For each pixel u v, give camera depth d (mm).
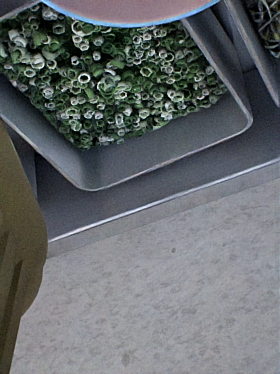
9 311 101
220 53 497
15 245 103
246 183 543
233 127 532
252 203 555
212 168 546
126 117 532
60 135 552
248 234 546
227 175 539
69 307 572
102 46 484
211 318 529
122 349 543
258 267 533
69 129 540
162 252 564
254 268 533
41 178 597
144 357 535
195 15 473
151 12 358
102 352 548
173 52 514
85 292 573
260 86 560
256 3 492
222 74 486
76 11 349
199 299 538
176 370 523
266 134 542
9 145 100
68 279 583
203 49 469
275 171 537
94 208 567
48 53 473
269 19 489
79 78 493
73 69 492
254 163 536
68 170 544
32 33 468
